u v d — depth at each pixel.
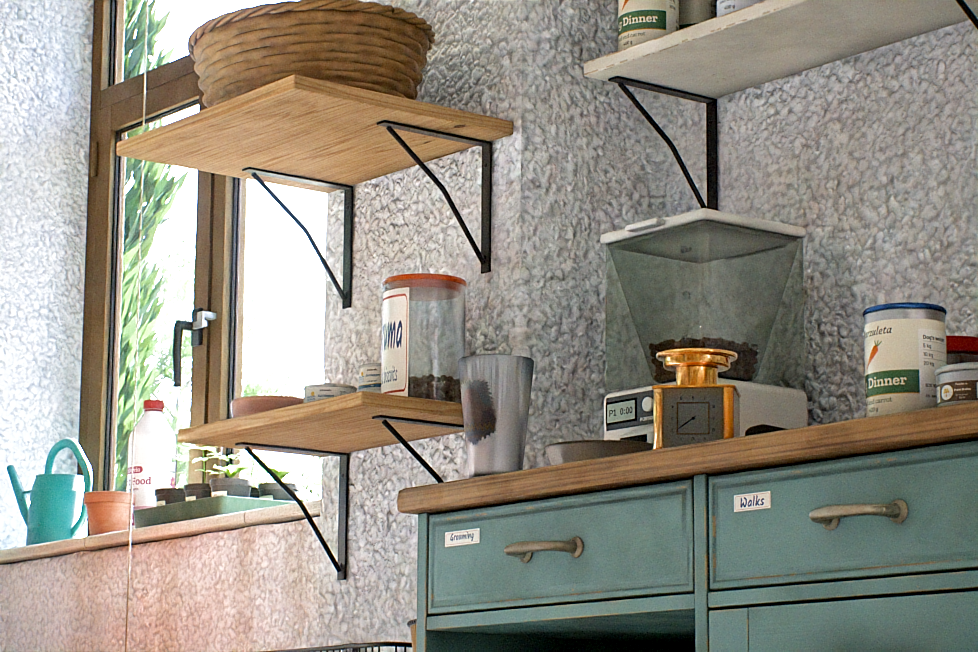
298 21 3.225
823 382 3.135
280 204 3.505
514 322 3.253
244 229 4.777
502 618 2.807
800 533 2.459
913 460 2.359
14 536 4.978
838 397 3.112
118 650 4.398
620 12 3.232
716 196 3.322
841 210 3.145
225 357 4.711
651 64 3.195
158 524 4.345
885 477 2.381
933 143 3.038
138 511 4.397
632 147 3.408
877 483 2.388
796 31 3.058
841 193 3.148
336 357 3.564
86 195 5.182
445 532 2.907
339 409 3.125
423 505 2.912
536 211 3.287
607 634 2.963
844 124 3.160
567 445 2.947
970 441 2.306
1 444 4.989
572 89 3.356
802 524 2.458
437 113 3.223
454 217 3.384
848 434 2.396
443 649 2.926
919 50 3.074
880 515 2.349
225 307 4.726
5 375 5.015
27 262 5.078
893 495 2.370
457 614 2.872
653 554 2.622
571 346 3.292
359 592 3.454
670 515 2.609
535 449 3.230
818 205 3.177
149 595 4.342
